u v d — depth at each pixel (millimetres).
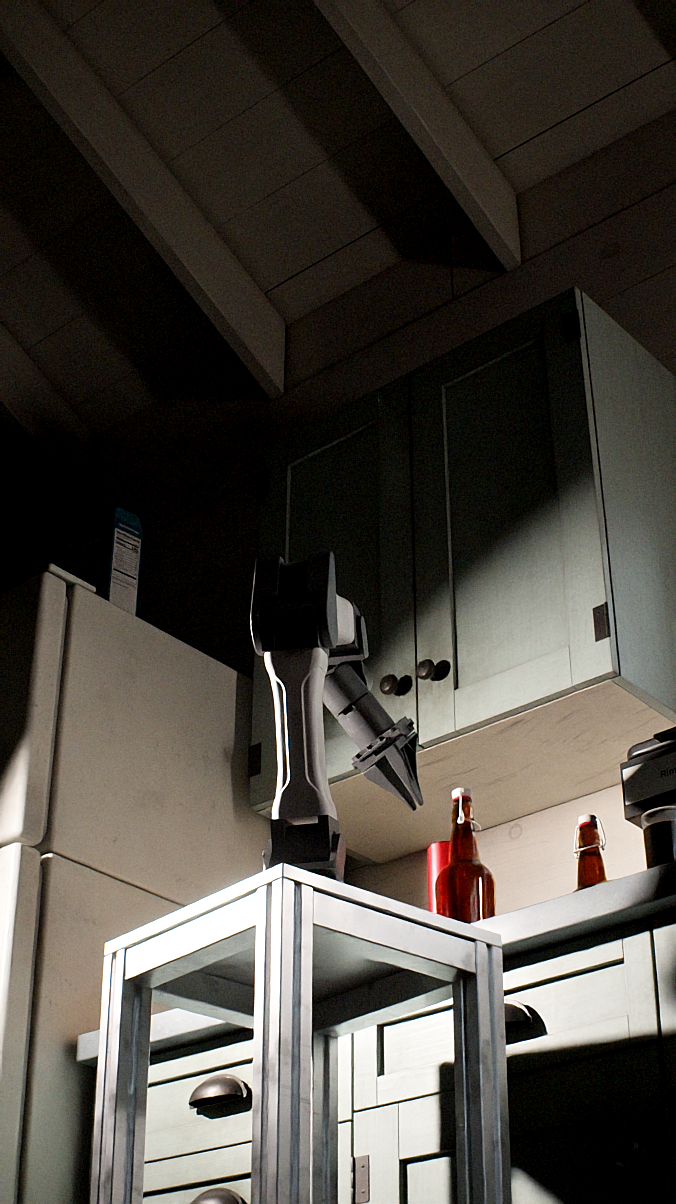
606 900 1913
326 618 1971
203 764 2862
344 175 3678
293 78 3578
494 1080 1755
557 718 2581
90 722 2689
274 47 3547
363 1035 2108
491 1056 1771
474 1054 1758
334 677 2233
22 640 2691
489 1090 1738
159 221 3686
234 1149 2167
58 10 3635
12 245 4030
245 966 1888
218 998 1899
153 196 3702
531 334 2874
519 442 2797
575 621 2546
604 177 3427
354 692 2234
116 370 4157
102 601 2811
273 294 3906
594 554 2576
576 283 3343
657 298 3179
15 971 2388
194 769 2840
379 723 2231
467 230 3648
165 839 2726
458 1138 1729
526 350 2878
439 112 3434
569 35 3349
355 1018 1925
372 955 1750
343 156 3652
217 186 3783
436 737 2635
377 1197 1986
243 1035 2243
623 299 3238
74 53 3661
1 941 2408
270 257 3851
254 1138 1557
